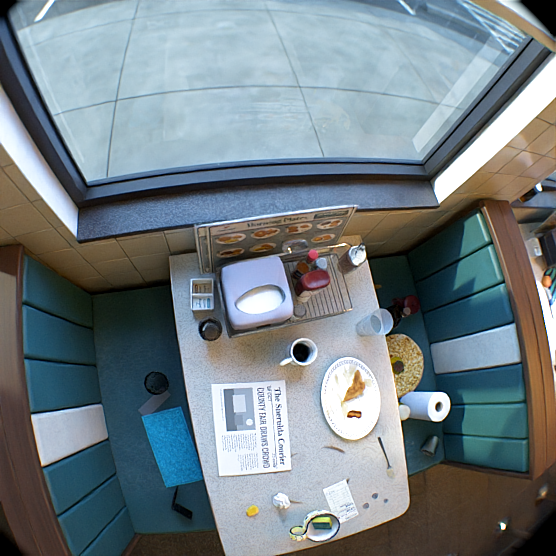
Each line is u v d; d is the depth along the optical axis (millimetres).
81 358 1061
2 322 662
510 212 1041
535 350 882
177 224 915
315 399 1030
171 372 1256
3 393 609
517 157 798
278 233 939
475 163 867
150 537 1355
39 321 808
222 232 862
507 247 982
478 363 1122
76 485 739
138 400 1200
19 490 538
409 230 1351
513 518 1614
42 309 851
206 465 915
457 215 1254
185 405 1226
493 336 1043
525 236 1423
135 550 1304
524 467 806
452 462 1230
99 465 948
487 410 1053
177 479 1121
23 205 633
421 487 1658
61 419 799
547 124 609
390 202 1051
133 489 1076
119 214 897
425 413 1142
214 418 959
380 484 964
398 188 1076
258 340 1060
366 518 917
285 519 888
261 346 1056
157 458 1136
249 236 914
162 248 1086
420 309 1504
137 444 1143
